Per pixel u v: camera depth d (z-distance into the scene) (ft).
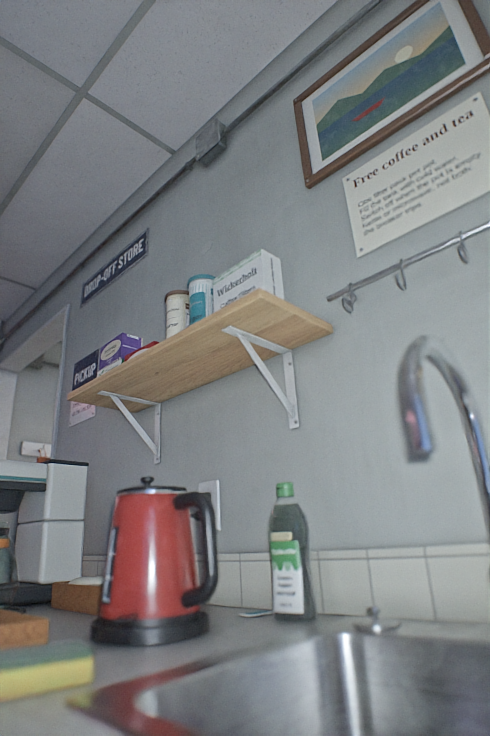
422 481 2.292
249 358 3.250
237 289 3.010
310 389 2.954
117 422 4.648
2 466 3.511
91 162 5.226
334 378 2.838
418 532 2.244
